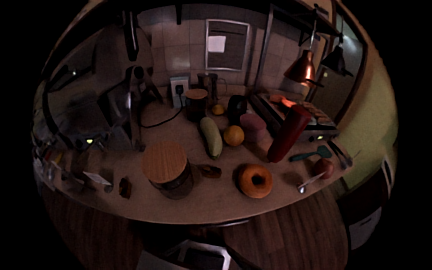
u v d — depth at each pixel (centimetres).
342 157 35.8
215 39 46.9
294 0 16.1
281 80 67.1
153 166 18.0
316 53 49.0
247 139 40.7
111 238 53.5
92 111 17.9
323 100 128.1
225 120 50.3
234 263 57.2
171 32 41.2
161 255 20.1
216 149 33.1
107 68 17.6
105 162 29.2
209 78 45.7
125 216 19.0
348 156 36.2
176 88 46.9
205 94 41.4
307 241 60.7
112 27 13.1
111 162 29.7
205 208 23.9
